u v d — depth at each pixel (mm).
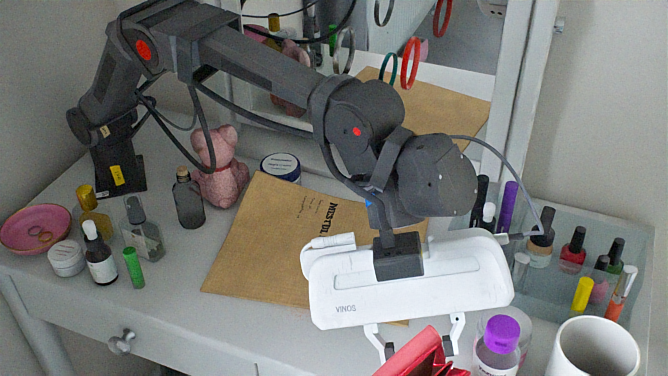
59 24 1032
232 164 990
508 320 664
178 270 906
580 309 812
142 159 1093
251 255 921
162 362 935
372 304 647
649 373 1175
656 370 1164
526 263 805
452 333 653
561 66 891
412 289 640
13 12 945
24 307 1005
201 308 854
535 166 1004
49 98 1050
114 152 986
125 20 726
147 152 1115
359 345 807
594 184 983
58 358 1113
